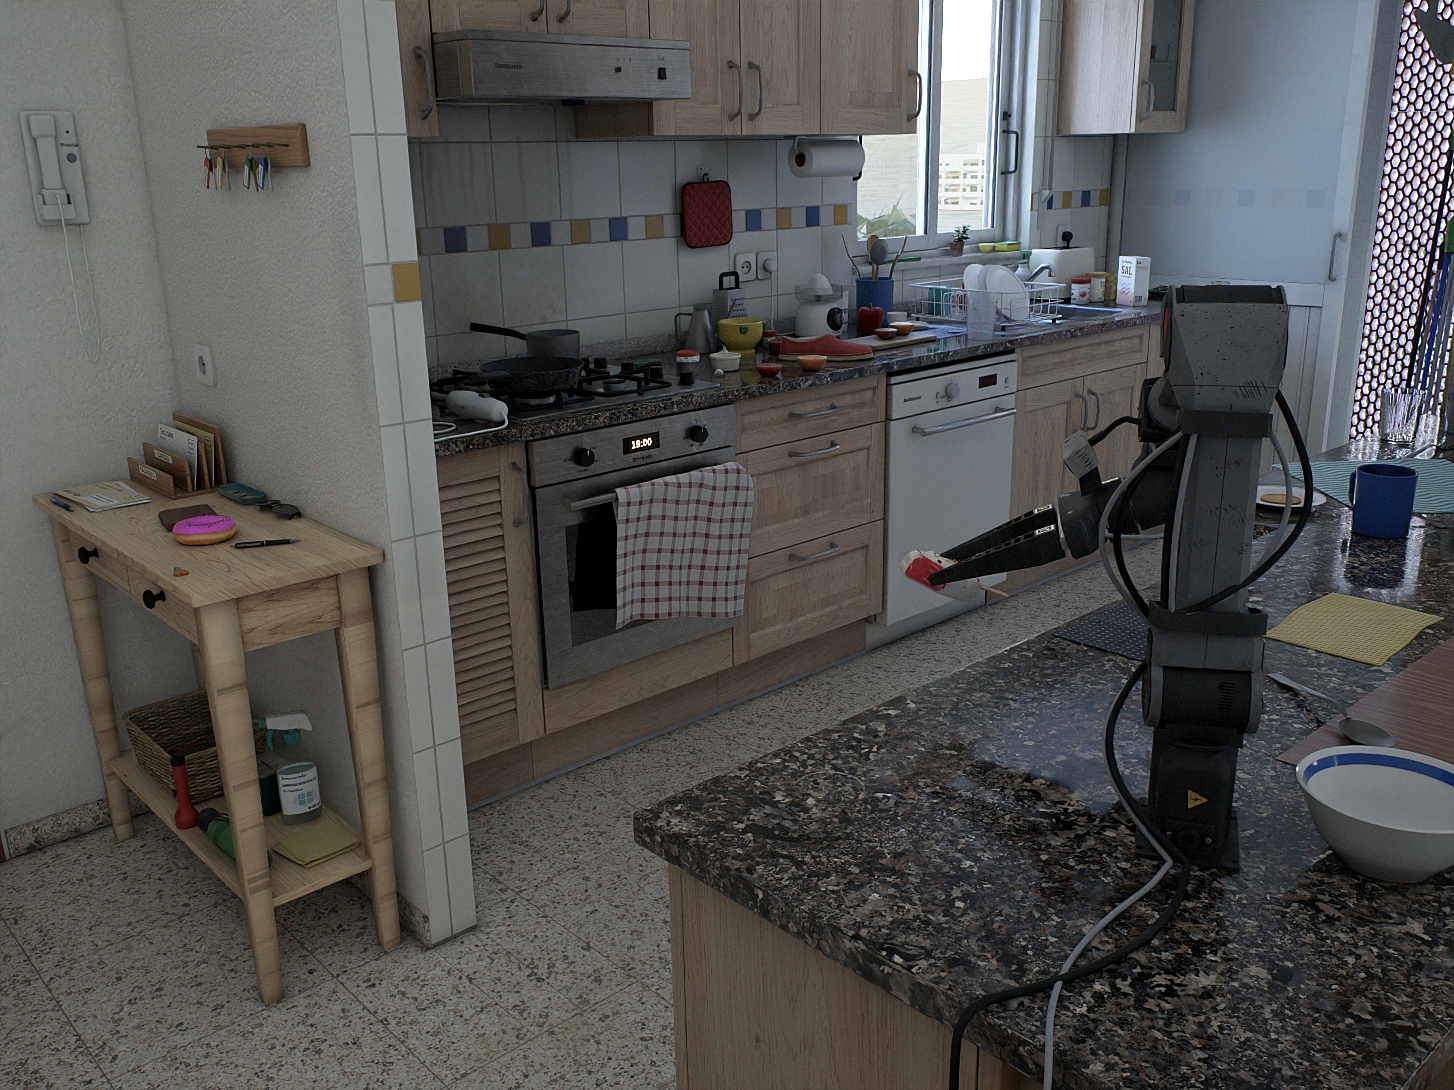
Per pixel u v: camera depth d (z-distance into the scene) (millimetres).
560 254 3446
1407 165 5568
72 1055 2176
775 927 999
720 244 3782
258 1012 2278
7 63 2492
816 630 3579
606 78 2864
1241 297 948
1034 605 4228
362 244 2063
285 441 2456
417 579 2261
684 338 3777
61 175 2576
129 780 2711
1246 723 977
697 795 1107
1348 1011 816
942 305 4275
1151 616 992
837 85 3559
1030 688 1313
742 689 3517
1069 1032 802
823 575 3553
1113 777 979
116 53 2618
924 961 875
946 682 1332
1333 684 1309
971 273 4155
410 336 2154
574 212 3449
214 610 2068
